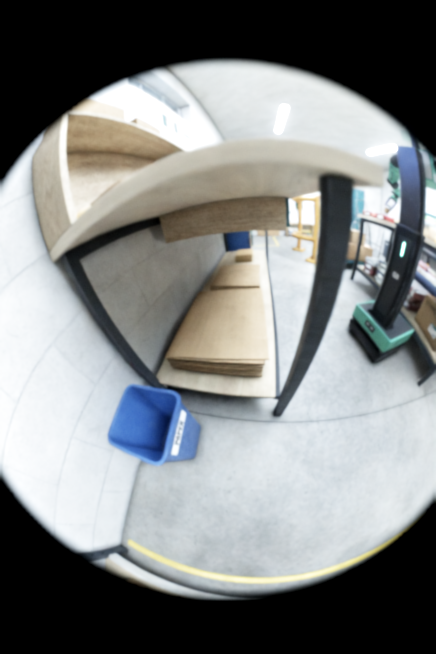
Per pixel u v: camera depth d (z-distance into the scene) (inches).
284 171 4.79
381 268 38.12
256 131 53.17
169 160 3.89
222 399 30.96
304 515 10.35
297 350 13.78
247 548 6.72
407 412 15.60
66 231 6.23
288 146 2.88
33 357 7.02
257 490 16.35
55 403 8.86
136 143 9.04
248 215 21.07
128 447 14.29
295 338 40.34
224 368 25.56
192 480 18.67
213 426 26.74
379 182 2.29
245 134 59.30
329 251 6.48
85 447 10.98
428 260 41.09
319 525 7.47
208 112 26.93
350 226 5.11
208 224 23.20
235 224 22.57
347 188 3.76
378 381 24.88
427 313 18.37
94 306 13.85
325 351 35.34
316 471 16.47
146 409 22.52
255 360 23.23
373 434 17.02
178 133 20.13
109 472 12.97
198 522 11.85
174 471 19.96
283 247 109.73
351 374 28.79
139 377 25.34
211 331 29.07
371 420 19.37
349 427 20.45
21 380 4.94
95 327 16.37
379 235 104.84
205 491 16.98
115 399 19.01
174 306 37.89
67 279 11.21
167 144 12.87
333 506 9.69
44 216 4.51
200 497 16.04
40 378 7.57
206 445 23.93
